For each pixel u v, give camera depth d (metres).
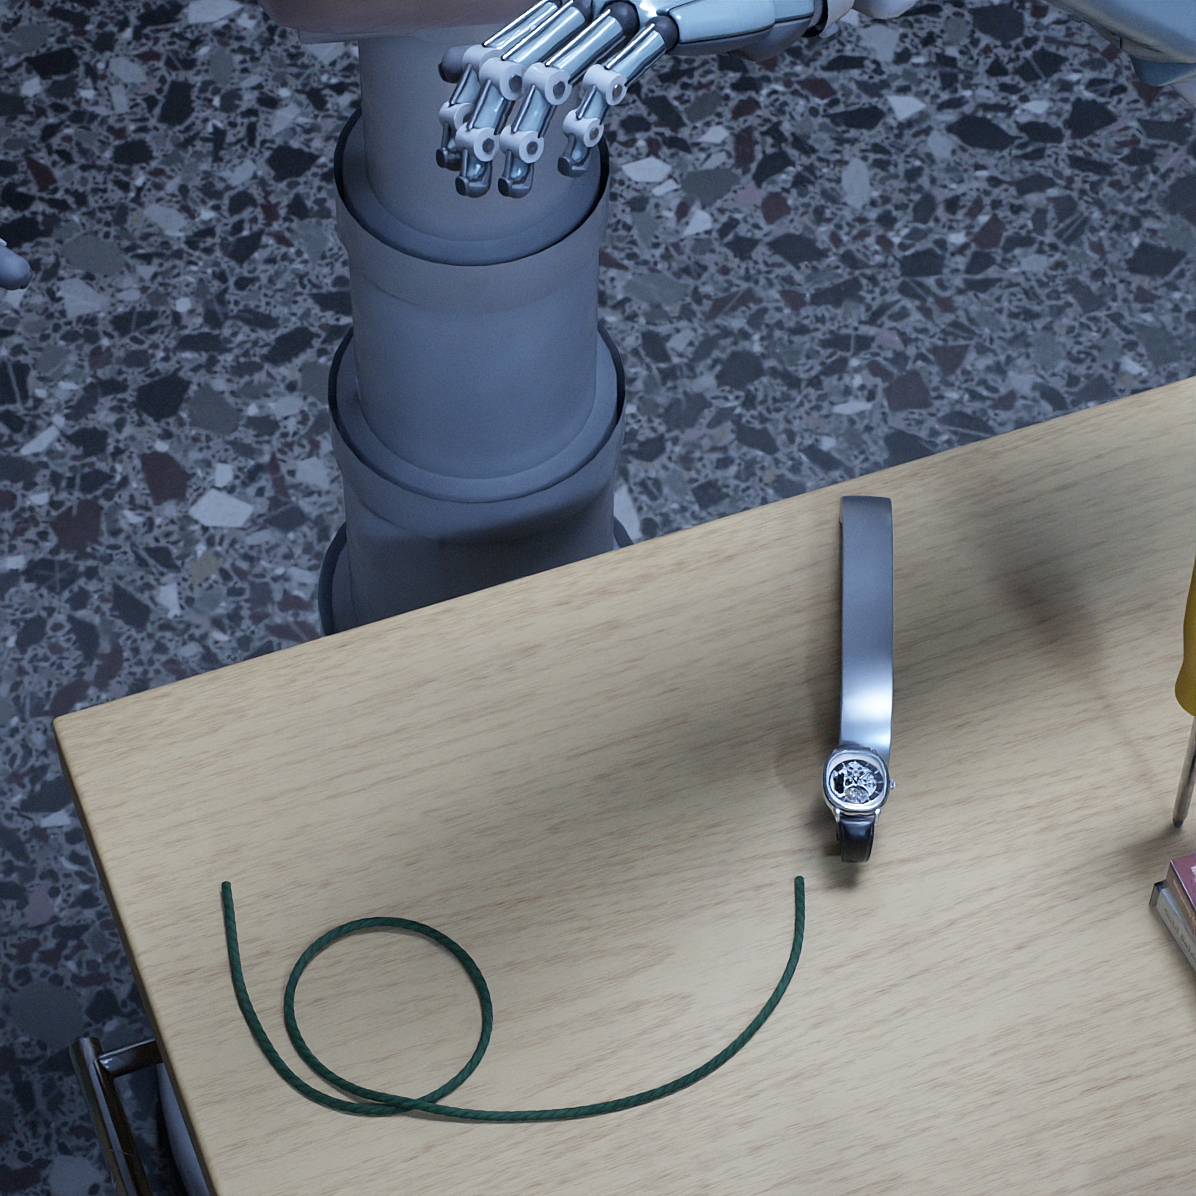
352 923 1.336
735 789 1.381
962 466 1.479
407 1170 1.281
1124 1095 1.304
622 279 2.548
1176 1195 1.280
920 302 2.539
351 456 1.592
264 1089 1.300
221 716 1.399
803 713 1.403
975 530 1.459
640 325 2.522
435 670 1.413
